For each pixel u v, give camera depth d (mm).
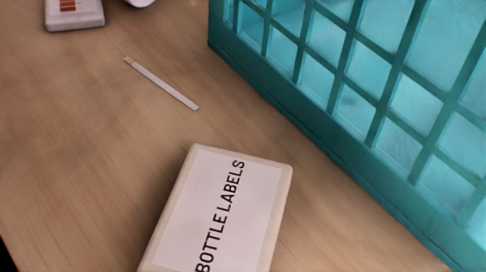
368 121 386
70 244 307
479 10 505
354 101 401
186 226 296
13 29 444
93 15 446
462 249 298
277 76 380
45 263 298
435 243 315
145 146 364
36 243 306
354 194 348
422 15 256
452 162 279
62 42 437
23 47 428
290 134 382
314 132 371
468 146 376
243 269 280
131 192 336
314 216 334
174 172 350
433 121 392
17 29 444
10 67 410
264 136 379
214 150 337
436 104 405
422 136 289
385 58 287
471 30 480
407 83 420
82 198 330
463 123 393
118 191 336
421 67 436
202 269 278
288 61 429
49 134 365
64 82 403
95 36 445
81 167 347
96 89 400
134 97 397
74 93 396
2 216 317
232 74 424
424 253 321
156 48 440
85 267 298
